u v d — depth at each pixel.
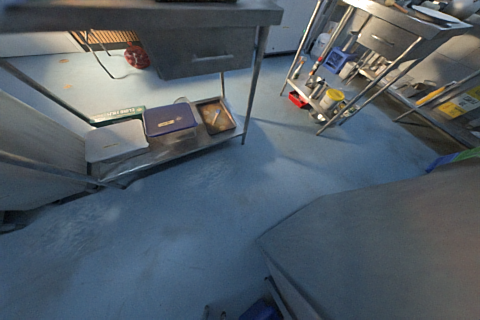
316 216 0.597
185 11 0.313
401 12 0.642
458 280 0.155
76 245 0.736
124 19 0.281
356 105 1.165
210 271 0.754
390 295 0.176
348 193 0.667
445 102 1.394
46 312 0.610
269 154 1.202
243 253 0.815
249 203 0.967
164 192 0.930
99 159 0.672
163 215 0.860
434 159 1.446
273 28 1.718
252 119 1.395
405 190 0.408
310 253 0.357
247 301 0.712
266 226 0.906
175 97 1.411
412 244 0.228
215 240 0.829
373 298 0.183
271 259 0.488
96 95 1.287
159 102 1.346
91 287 0.666
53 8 0.235
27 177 0.541
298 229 0.562
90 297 0.649
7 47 1.335
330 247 0.337
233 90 1.596
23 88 1.218
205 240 0.823
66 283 0.662
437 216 0.256
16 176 0.513
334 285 0.232
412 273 0.187
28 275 0.659
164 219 0.850
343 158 1.290
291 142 1.306
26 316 0.598
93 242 0.751
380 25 0.724
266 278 0.759
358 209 0.451
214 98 1.160
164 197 0.914
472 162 0.986
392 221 0.308
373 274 0.214
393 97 1.965
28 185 0.557
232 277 0.753
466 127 1.386
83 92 1.285
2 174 0.481
